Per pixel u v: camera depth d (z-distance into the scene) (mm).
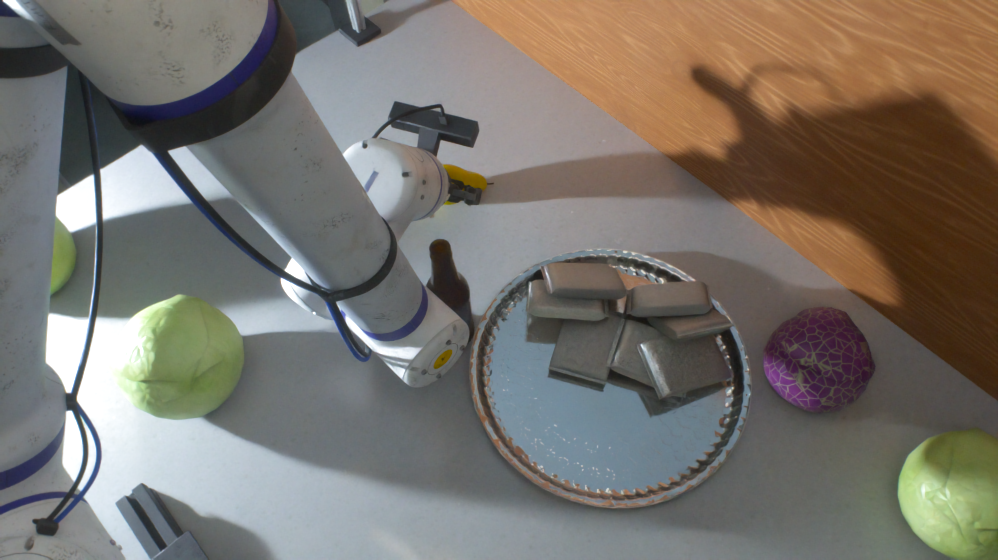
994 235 829
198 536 904
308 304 858
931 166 838
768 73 939
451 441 964
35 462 625
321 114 1273
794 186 1029
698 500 920
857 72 837
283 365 1025
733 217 1146
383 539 900
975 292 900
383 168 808
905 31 761
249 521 913
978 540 795
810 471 936
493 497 925
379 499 926
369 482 937
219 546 898
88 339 628
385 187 810
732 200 1153
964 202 833
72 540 622
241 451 961
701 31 982
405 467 947
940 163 826
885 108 838
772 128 993
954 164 813
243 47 376
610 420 976
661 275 1085
